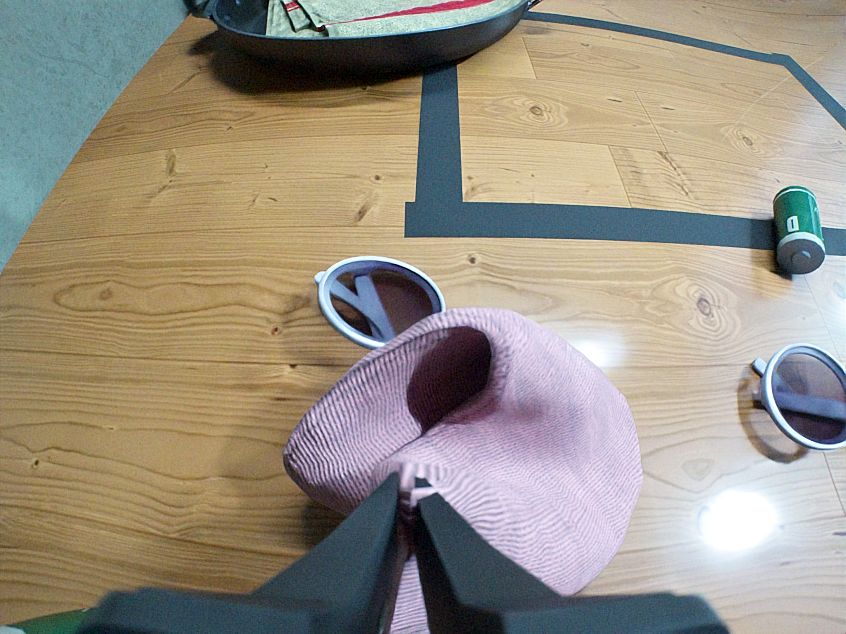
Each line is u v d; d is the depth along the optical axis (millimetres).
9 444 190
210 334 229
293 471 156
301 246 260
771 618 155
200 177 294
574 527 151
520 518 126
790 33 495
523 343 143
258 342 227
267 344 227
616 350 227
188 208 278
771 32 491
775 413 191
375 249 259
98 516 176
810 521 176
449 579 70
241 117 331
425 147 306
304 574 68
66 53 401
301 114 330
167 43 426
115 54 482
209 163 302
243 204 279
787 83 410
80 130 442
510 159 302
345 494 156
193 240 263
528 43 400
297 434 151
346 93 345
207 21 452
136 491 184
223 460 195
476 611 54
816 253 234
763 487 187
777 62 438
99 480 185
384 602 91
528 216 274
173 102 351
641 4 497
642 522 182
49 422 198
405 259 255
